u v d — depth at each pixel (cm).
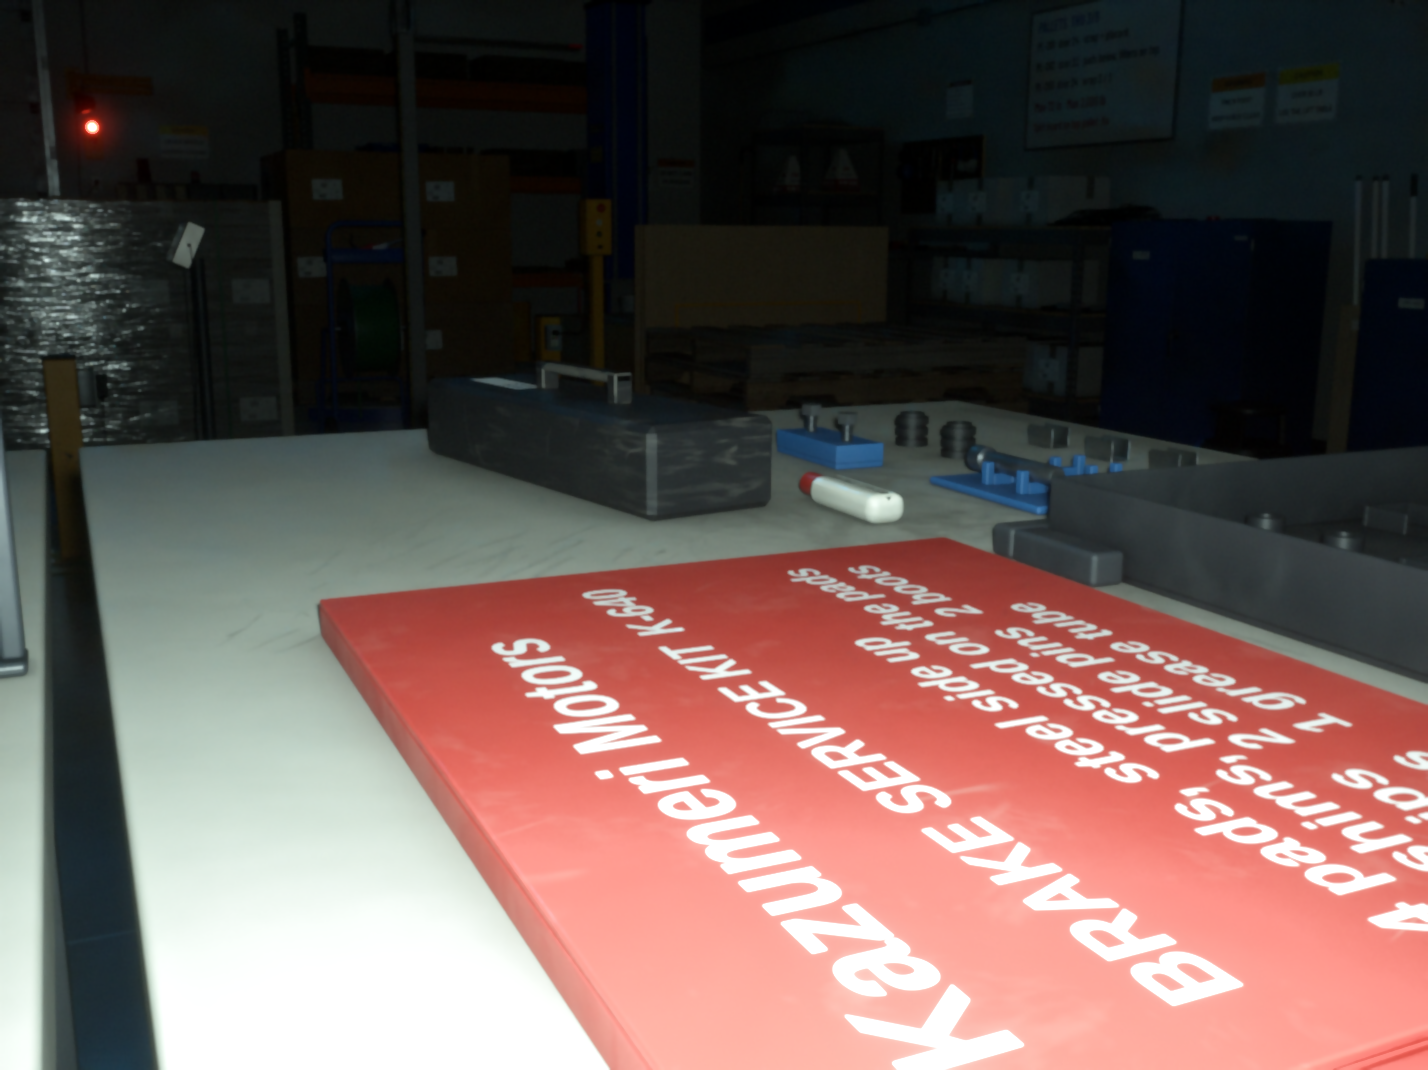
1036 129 799.9
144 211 575.2
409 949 30.9
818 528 74.8
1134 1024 25.5
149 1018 30.9
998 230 735.4
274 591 61.2
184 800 38.9
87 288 571.7
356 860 35.3
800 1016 25.6
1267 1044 24.9
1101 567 62.4
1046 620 51.8
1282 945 28.3
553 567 65.8
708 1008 25.9
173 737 43.7
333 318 618.9
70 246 566.1
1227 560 57.6
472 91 1022.1
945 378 547.3
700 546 70.4
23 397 569.7
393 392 776.7
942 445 98.5
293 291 745.3
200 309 443.0
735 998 26.2
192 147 1046.1
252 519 76.2
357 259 618.8
